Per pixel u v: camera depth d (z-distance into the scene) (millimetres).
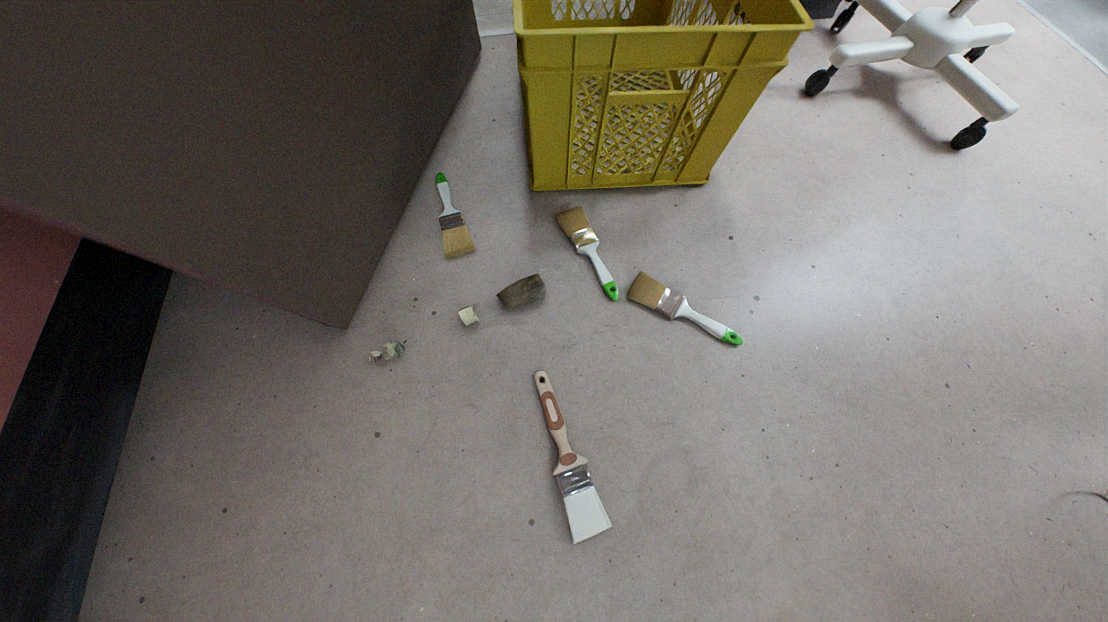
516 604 345
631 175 534
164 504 378
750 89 393
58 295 373
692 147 480
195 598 344
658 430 412
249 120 272
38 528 326
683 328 464
